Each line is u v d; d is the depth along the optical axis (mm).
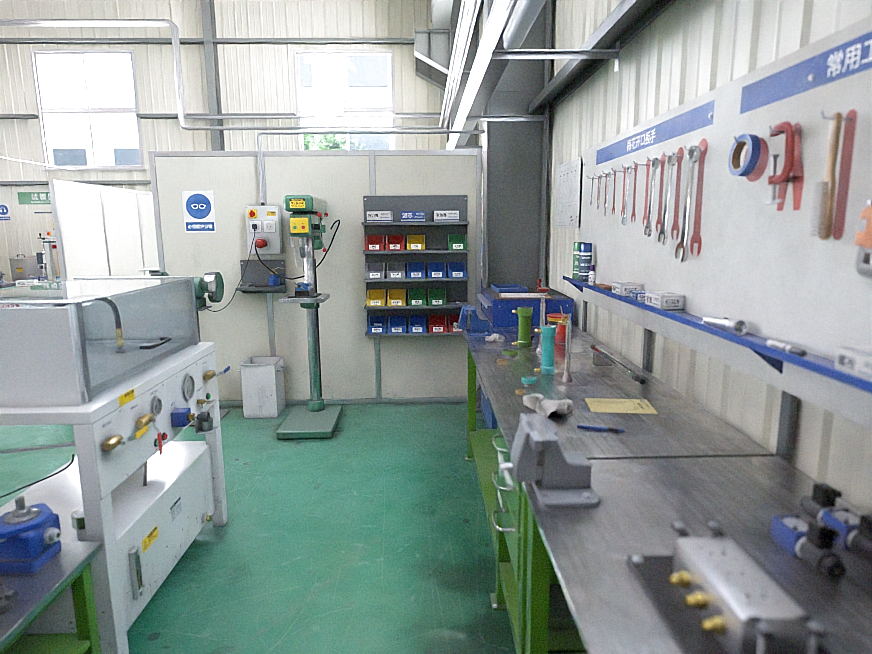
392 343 4518
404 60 10097
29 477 3284
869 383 1025
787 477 1353
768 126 1488
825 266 1285
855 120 1191
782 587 945
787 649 753
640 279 2372
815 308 1319
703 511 1196
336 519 2777
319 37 9991
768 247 1495
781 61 1432
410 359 4545
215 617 2087
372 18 9963
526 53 2508
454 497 2992
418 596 2194
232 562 2429
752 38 1619
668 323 2108
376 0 9910
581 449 1532
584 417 1787
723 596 791
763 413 1583
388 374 4561
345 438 3842
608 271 2778
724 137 1704
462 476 3242
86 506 1690
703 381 1952
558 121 3947
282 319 4461
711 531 953
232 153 4230
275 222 4243
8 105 10054
